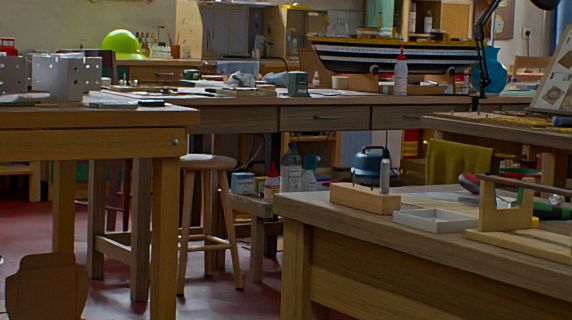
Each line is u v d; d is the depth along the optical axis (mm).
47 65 3044
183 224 4706
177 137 2895
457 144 3543
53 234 3522
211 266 5228
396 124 5120
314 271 1936
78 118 2755
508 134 3434
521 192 1642
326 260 1905
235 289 4847
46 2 7403
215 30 7701
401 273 1741
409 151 8442
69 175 3486
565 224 1777
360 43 5169
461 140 3759
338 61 5174
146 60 7117
